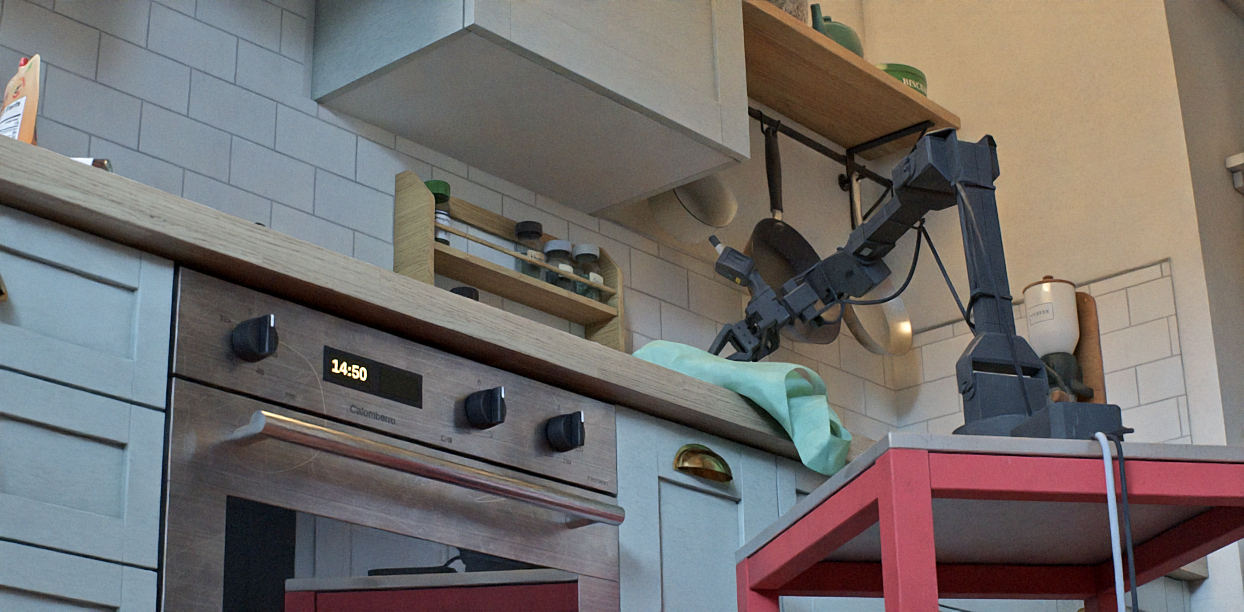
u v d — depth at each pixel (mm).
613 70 2729
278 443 1756
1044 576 2220
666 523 2173
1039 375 2082
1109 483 1746
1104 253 3486
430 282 2698
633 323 3147
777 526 2037
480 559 1951
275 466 1746
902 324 3603
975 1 3832
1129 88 3535
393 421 1875
